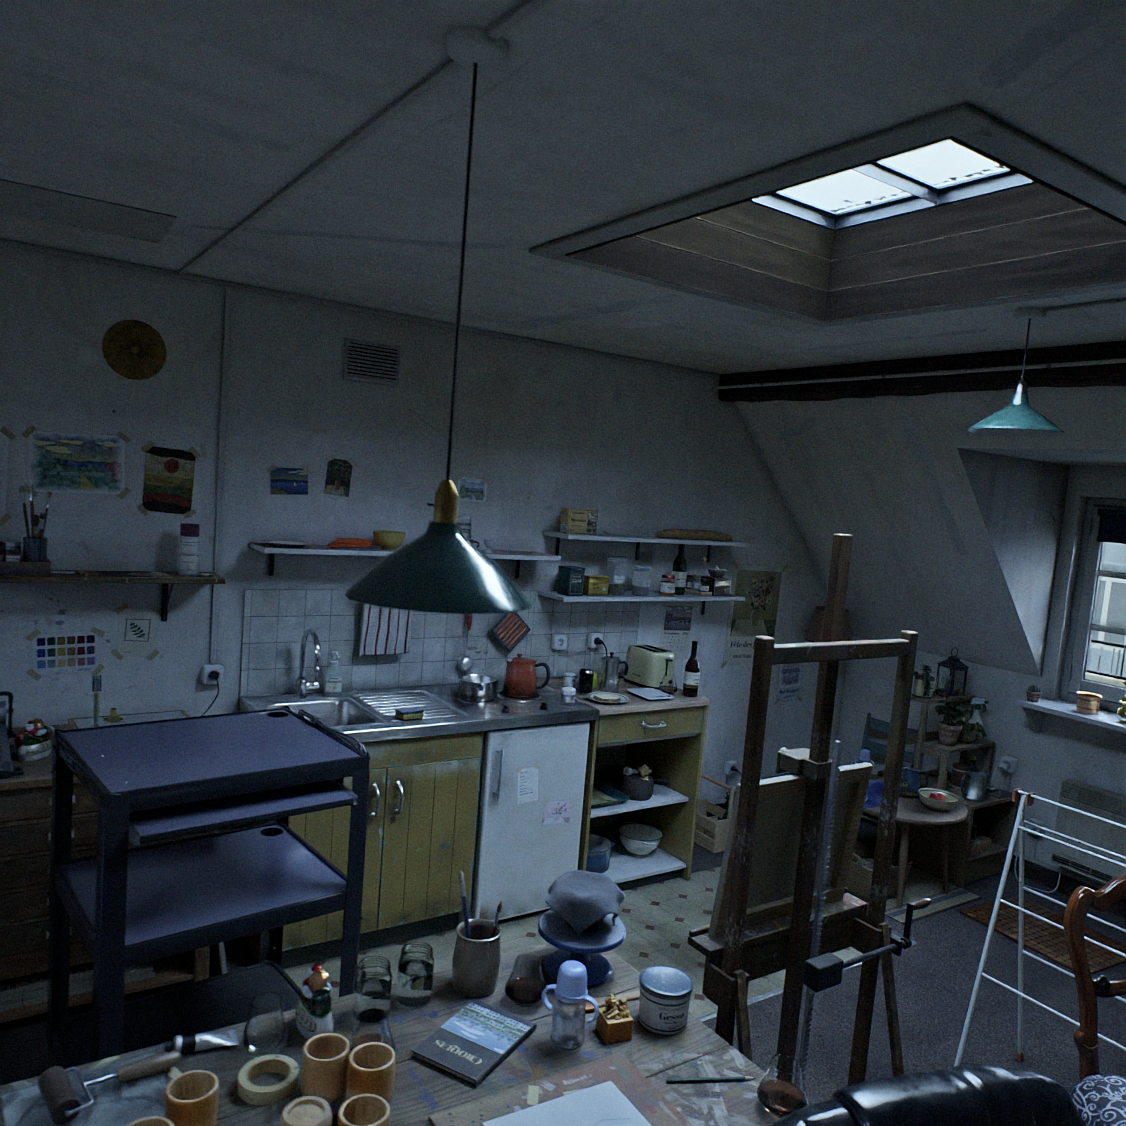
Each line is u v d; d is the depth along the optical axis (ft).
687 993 5.942
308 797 7.776
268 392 11.433
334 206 7.481
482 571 4.530
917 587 15.887
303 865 8.610
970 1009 9.225
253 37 4.616
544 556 13.212
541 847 12.385
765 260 9.619
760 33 4.171
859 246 9.863
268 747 8.122
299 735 8.554
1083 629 14.821
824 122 5.078
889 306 9.532
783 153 5.574
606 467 14.545
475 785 11.682
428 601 4.294
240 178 6.941
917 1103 3.786
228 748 8.003
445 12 4.212
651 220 6.997
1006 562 14.162
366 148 6.074
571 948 6.323
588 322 11.772
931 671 15.658
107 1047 6.900
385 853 11.075
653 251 8.778
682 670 16.042
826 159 5.487
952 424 12.806
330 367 11.835
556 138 5.630
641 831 14.648
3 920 8.812
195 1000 8.912
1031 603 14.733
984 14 3.864
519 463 13.626
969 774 15.136
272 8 4.306
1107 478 14.378
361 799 8.060
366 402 12.168
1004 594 14.451
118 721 10.171
